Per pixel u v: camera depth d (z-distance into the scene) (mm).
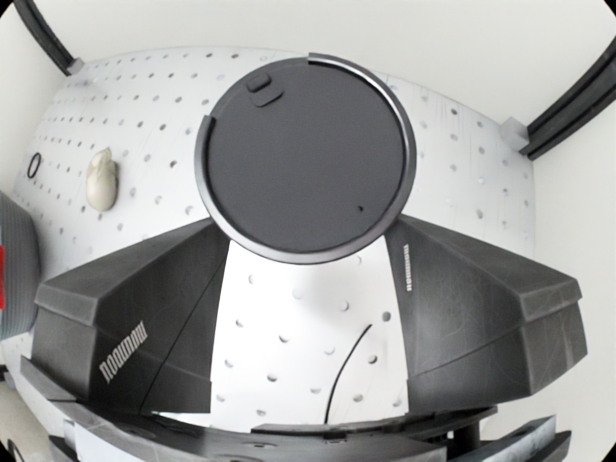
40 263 273
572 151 206
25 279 218
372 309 272
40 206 294
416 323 80
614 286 104
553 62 151
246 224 85
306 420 245
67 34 237
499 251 57
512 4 119
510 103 271
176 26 298
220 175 85
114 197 287
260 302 273
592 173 164
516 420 177
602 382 66
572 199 209
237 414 245
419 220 98
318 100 83
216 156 85
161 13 262
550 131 230
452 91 314
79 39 273
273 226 85
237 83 84
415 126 317
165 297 59
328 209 84
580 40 78
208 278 91
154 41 334
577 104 154
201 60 343
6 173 263
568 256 204
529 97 236
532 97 232
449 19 196
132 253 58
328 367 259
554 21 92
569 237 208
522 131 285
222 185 85
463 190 300
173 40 335
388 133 83
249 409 247
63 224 287
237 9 264
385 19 237
